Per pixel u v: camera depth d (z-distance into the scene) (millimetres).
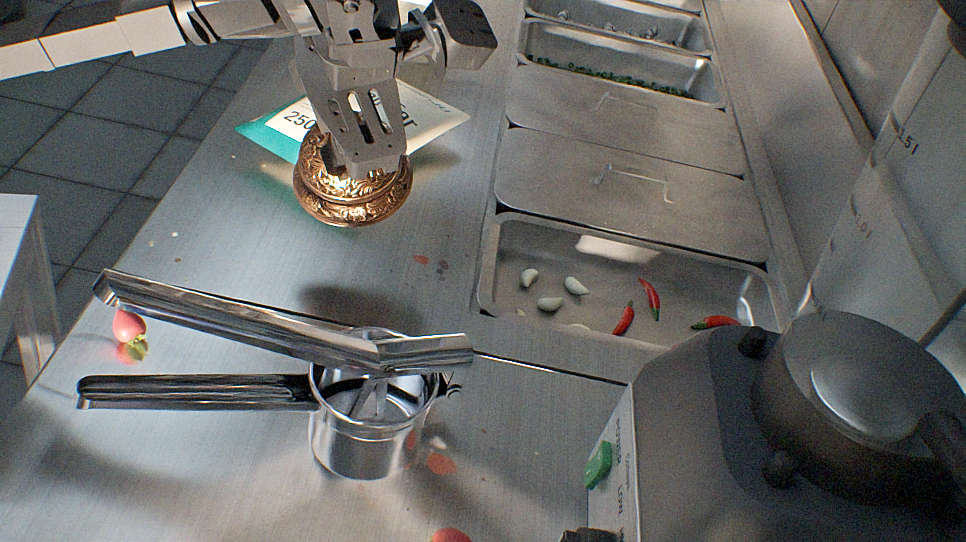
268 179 861
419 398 640
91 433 594
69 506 550
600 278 908
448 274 803
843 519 426
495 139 1011
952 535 432
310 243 798
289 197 845
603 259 917
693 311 896
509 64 1173
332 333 553
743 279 917
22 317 981
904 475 419
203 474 587
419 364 587
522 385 712
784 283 901
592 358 754
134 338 650
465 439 656
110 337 663
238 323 495
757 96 1204
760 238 960
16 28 529
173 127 2394
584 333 782
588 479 579
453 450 645
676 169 1042
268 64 1040
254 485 588
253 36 528
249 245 778
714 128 1147
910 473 418
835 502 433
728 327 525
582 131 1068
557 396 710
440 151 966
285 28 525
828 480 434
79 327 665
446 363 598
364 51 541
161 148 2307
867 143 860
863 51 951
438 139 985
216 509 569
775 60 1162
